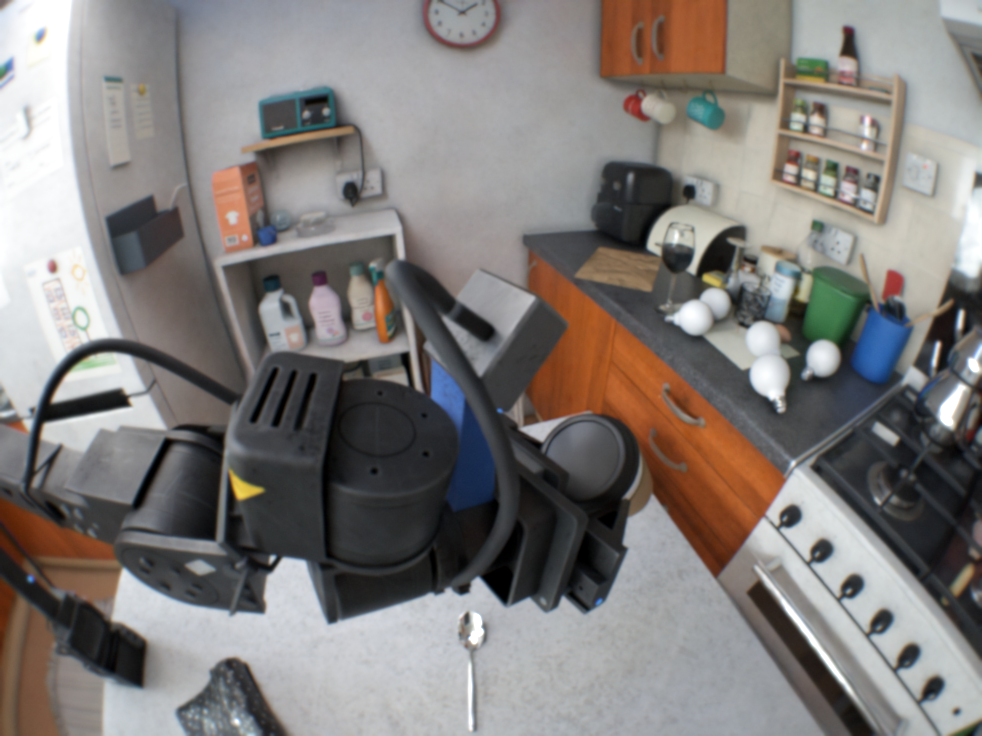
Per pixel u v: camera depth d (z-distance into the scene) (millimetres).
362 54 986
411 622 483
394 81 1068
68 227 426
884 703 260
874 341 669
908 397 657
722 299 879
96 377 579
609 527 217
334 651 426
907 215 629
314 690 368
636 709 365
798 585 500
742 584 637
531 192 1425
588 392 1269
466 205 1370
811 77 730
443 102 1157
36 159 323
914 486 424
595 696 389
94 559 836
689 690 377
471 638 466
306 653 414
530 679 415
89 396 632
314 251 1246
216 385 156
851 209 735
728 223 1157
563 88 1253
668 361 822
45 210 381
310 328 1357
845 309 733
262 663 383
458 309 132
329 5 858
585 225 1570
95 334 543
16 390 465
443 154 1250
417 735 336
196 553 102
